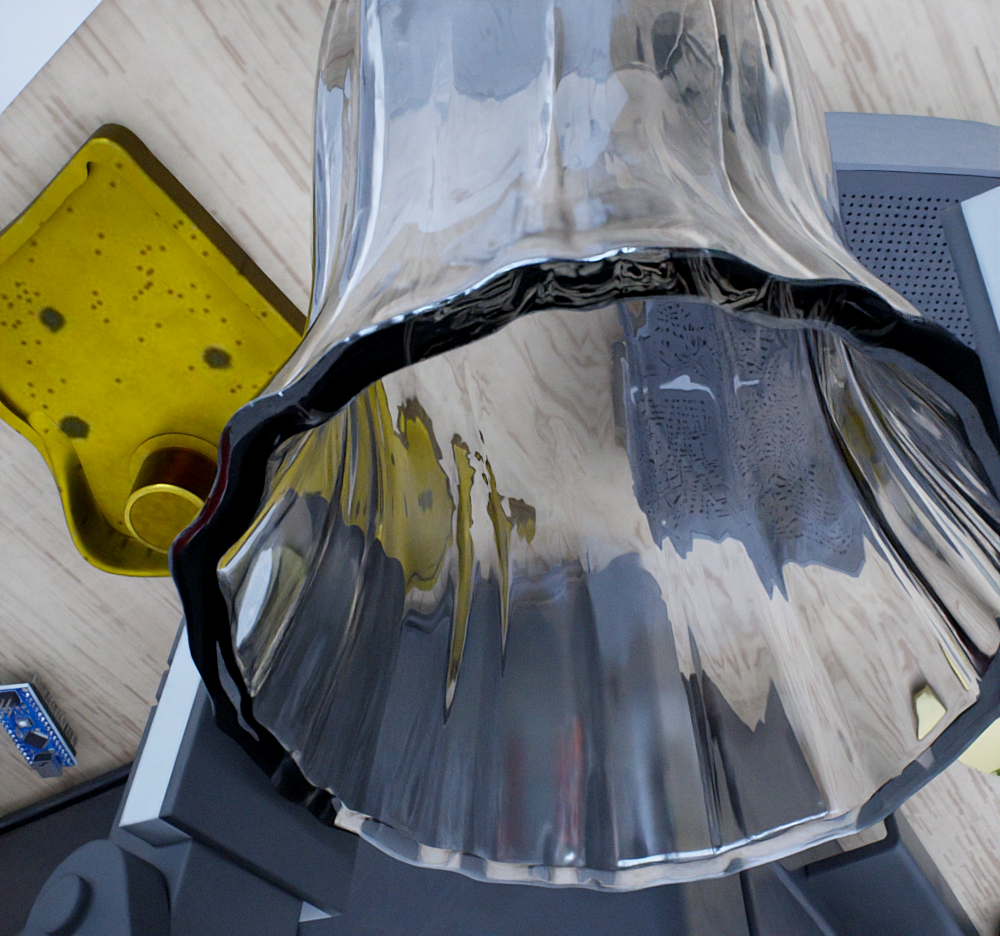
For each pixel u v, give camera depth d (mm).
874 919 369
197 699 99
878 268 257
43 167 277
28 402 307
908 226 251
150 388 303
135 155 264
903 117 265
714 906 265
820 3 251
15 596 368
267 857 98
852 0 251
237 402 306
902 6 251
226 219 286
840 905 363
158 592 366
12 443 330
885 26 254
